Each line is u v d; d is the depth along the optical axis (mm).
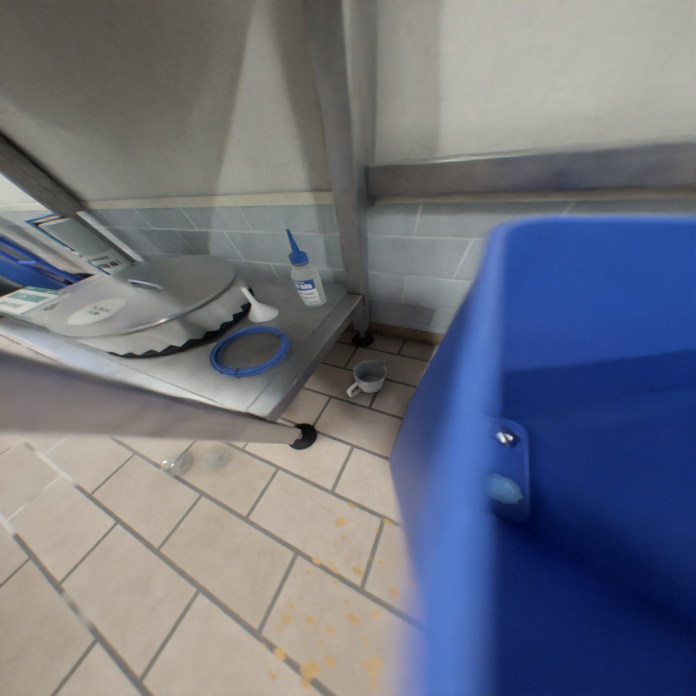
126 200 535
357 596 325
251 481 449
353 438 489
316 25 173
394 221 356
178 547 387
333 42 178
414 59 209
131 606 342
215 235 544
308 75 243
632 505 244
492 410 461
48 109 389
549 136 224
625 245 139
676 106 186
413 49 205
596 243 143
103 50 285
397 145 272
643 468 249
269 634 308
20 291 504
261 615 322
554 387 306
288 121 287
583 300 180
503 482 371
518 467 413
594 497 284
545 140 228
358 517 390
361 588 330
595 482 290
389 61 216
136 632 323
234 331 424
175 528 407
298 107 271
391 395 555
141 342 359
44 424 99
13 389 87
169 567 370
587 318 194
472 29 186
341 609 317
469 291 163
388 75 224
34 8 270
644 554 219
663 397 244
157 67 282
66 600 355
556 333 220
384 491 413
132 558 383
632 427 276
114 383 119
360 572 341
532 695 62
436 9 183
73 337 328
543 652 81
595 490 286
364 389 537
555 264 163
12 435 592
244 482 449
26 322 540
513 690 61
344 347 693
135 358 398
